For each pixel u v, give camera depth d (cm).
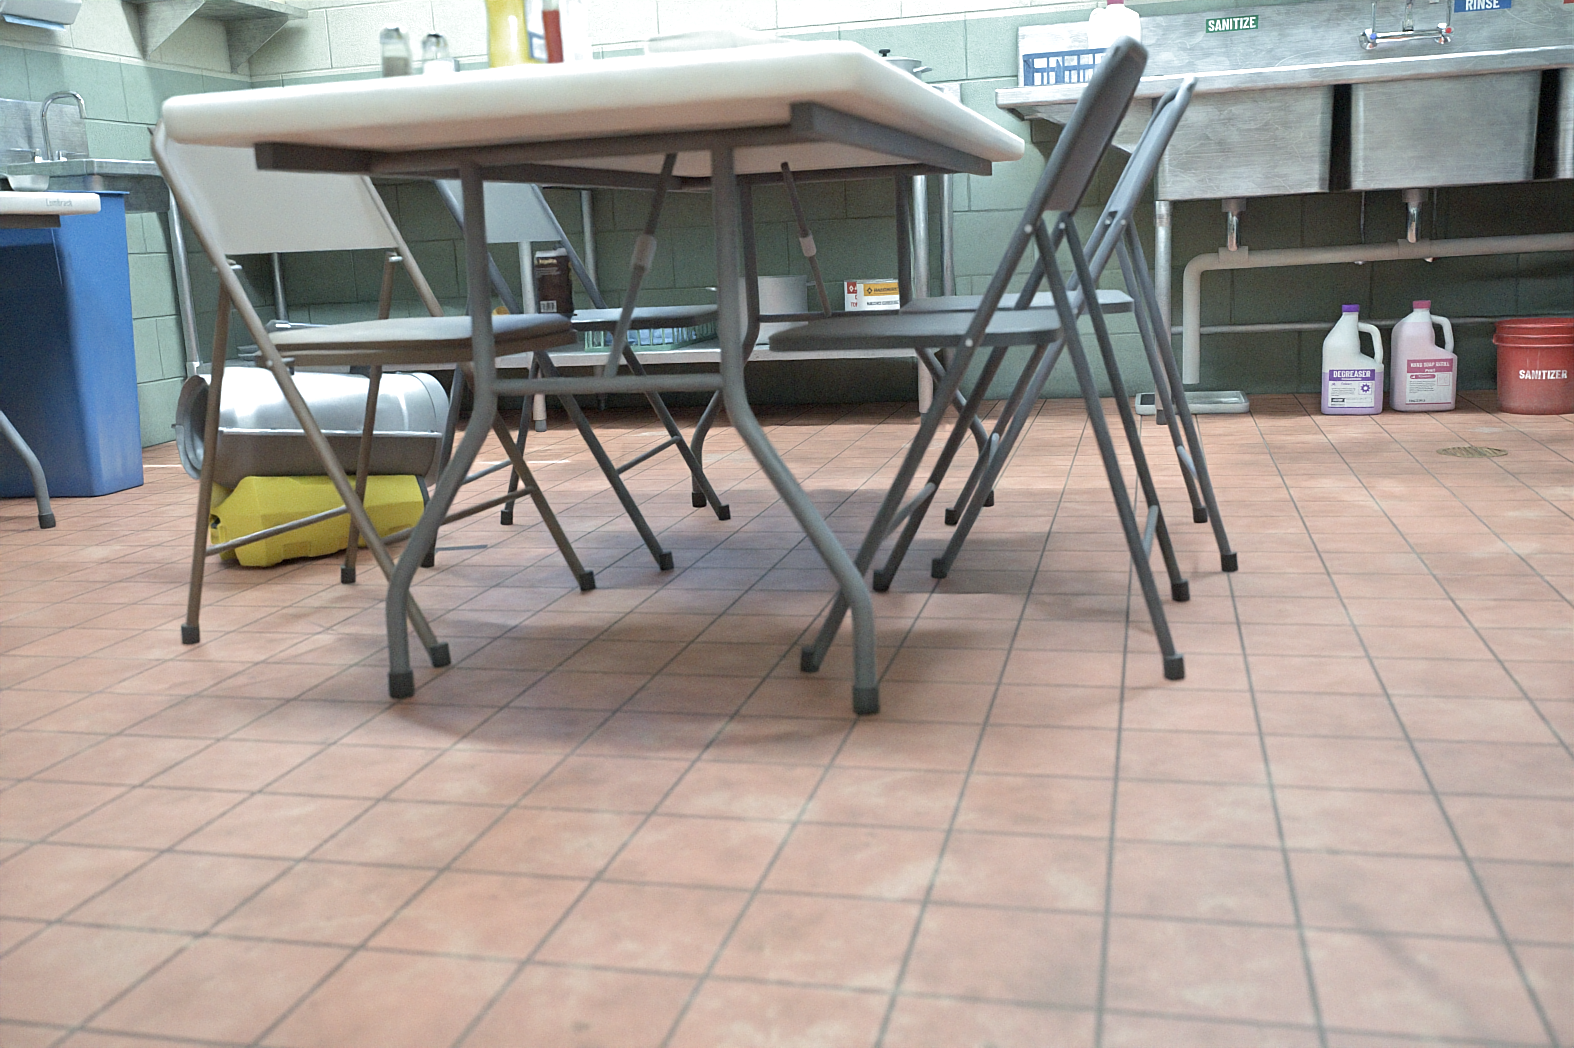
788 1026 105.2
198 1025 109.5
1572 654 181.0
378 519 281.6
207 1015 110.9
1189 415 227.4
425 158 174.3
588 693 185.6
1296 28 424.1
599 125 158.7
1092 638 198.5
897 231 284.9
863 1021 105.3
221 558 276.0
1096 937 115.9
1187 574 231.0
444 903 127.9
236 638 221.7
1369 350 441.9
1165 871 126.9
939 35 453.6
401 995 112.4
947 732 164.5
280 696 191.1
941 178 455.1
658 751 163.2
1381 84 363.4
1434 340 393.3
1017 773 151.2
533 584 247.2
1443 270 432.1
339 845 141.7
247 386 263.7
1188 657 187.8
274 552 268.7
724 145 165.0
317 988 114.1
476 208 173.9
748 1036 104.1
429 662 203.3
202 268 489.4
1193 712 167.0
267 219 215.2
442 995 112.1
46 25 410.0
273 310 528.9
